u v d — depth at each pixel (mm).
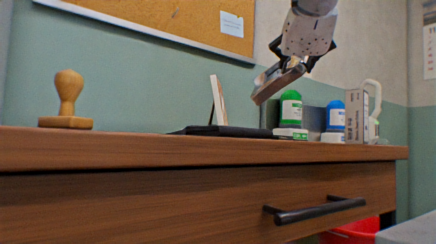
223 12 845
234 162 247
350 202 311
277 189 296
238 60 886
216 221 244
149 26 695
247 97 916
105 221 187
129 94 671
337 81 1276
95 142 176
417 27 1806
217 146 236
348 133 533
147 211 205
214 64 835
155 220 209
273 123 946
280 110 930
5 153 148
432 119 1694
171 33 733
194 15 781
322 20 461
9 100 526
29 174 163
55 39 578
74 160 168
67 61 590
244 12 903
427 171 1695
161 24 716
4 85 513
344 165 384
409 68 1828
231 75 876
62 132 165
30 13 552
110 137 182
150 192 207
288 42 505
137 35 688
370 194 430
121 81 660
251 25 921
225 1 854
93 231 182
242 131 348
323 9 415
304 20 462
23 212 159
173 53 750
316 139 1102
